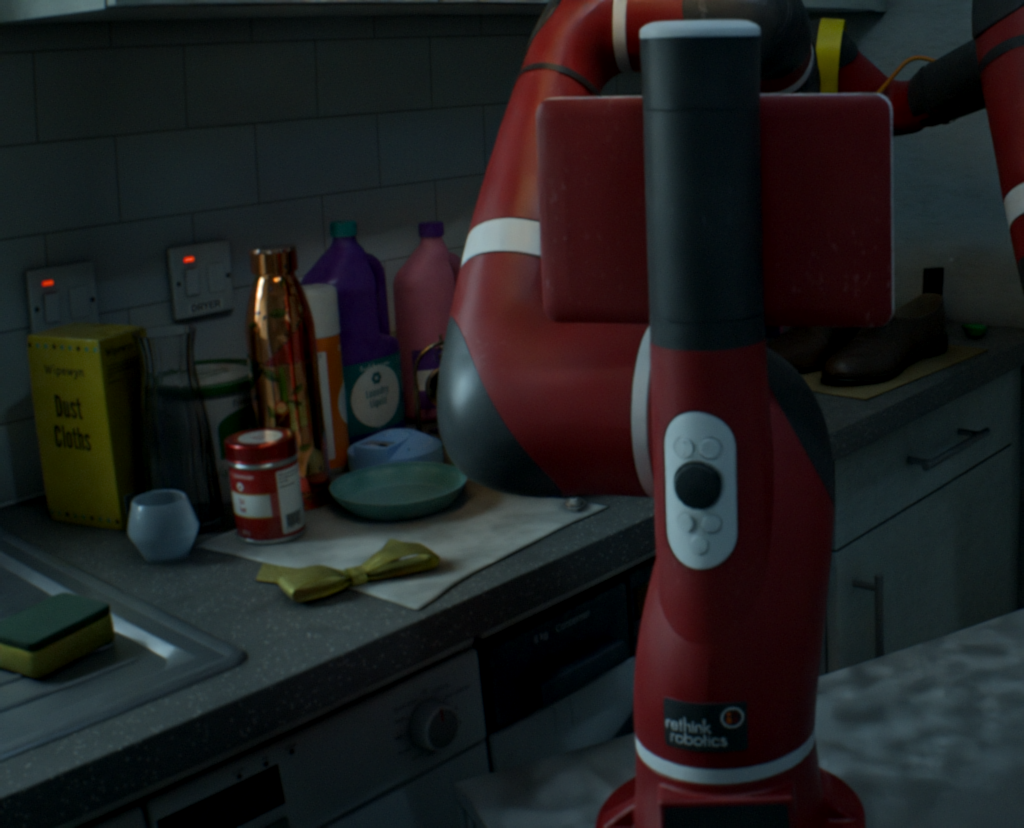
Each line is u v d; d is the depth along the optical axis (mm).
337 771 1079
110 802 818
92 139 1386
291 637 1032
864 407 1763
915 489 1936
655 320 919
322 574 1115
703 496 904
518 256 1063
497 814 1004
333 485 1350
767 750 927
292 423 1318
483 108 1928
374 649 1037
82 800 798
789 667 936
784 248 945
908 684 1247
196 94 1505
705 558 911
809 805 960
